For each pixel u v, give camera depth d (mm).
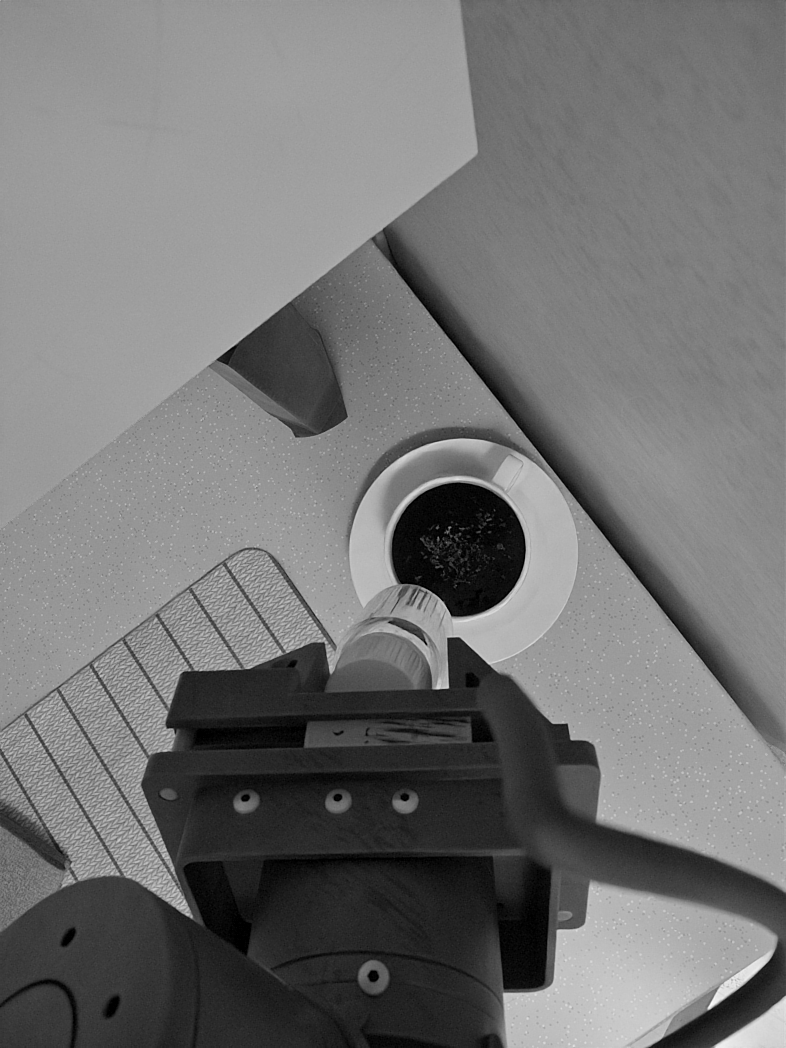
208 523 658
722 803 576
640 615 597
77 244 118
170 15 95
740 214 182
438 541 578
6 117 93
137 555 665
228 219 134
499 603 556
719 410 274
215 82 108
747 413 254
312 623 633
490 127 288
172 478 666
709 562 440
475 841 177
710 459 318
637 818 584
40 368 137
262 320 170
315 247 159
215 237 136
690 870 65
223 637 643
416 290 770
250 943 183
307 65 116
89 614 667
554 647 605
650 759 587
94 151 105
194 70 104
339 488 643
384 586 617
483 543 573
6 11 83
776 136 153
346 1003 153
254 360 465
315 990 158
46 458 163
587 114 215
